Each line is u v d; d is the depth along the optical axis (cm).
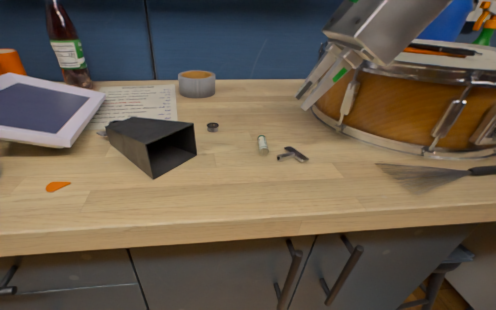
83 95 54.6
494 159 40.6
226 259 39.7
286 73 79.2
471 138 37.4
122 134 35.3
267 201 30.9
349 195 32.2
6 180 33.4
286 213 29.2
